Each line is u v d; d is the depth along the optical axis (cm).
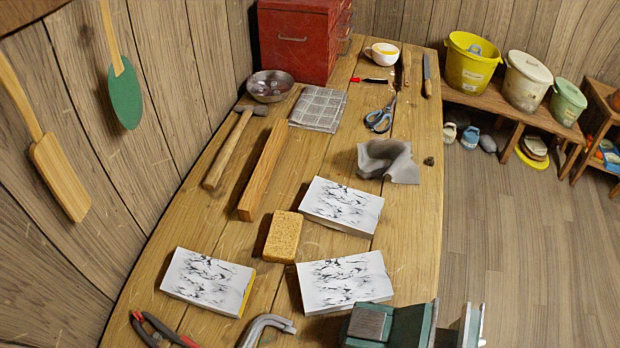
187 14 68.2
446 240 168.0
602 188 192.0
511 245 164.1
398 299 63.5
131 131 60.7
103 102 50.4
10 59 27.8
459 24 190.4
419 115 102.4
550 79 156.2
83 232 50.5
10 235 32.0
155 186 73.3
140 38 55.3
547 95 199.9
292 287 65.3
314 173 85.5
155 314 59.3
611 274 140.5
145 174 68.5
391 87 112.3
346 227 72.9
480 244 165.7
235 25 92.9
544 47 173.6
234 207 78.6
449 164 204.9
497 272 153.6
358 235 73.1
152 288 63.2
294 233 70.3
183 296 59.9
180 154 81.7
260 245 71.6
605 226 166.5
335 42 108.8
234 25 92.3
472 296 145.7
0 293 30.7
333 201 76.2
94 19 41.0
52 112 38.2
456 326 52.0
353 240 72.8
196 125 86.5
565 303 133.4
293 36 99.5
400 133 96.4
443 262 159.4
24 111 27.4
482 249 163.5
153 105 66.3
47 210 40.2
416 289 64.8
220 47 88.2
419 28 202.8
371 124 97.4
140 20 53.2
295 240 69.1
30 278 35.9
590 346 113.5
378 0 196.4
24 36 28.7
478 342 46.3
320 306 59.9
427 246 71.7
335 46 110.4
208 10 76.1
